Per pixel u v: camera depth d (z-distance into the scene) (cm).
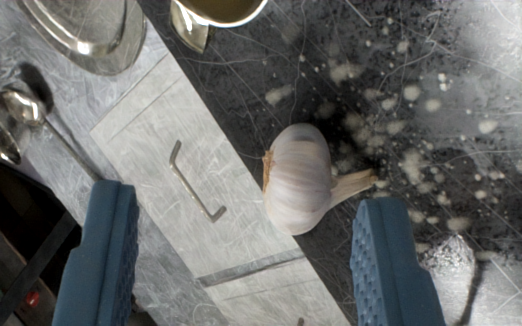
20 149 102.3
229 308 98.6
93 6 73.9
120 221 14.4
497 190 36.0
